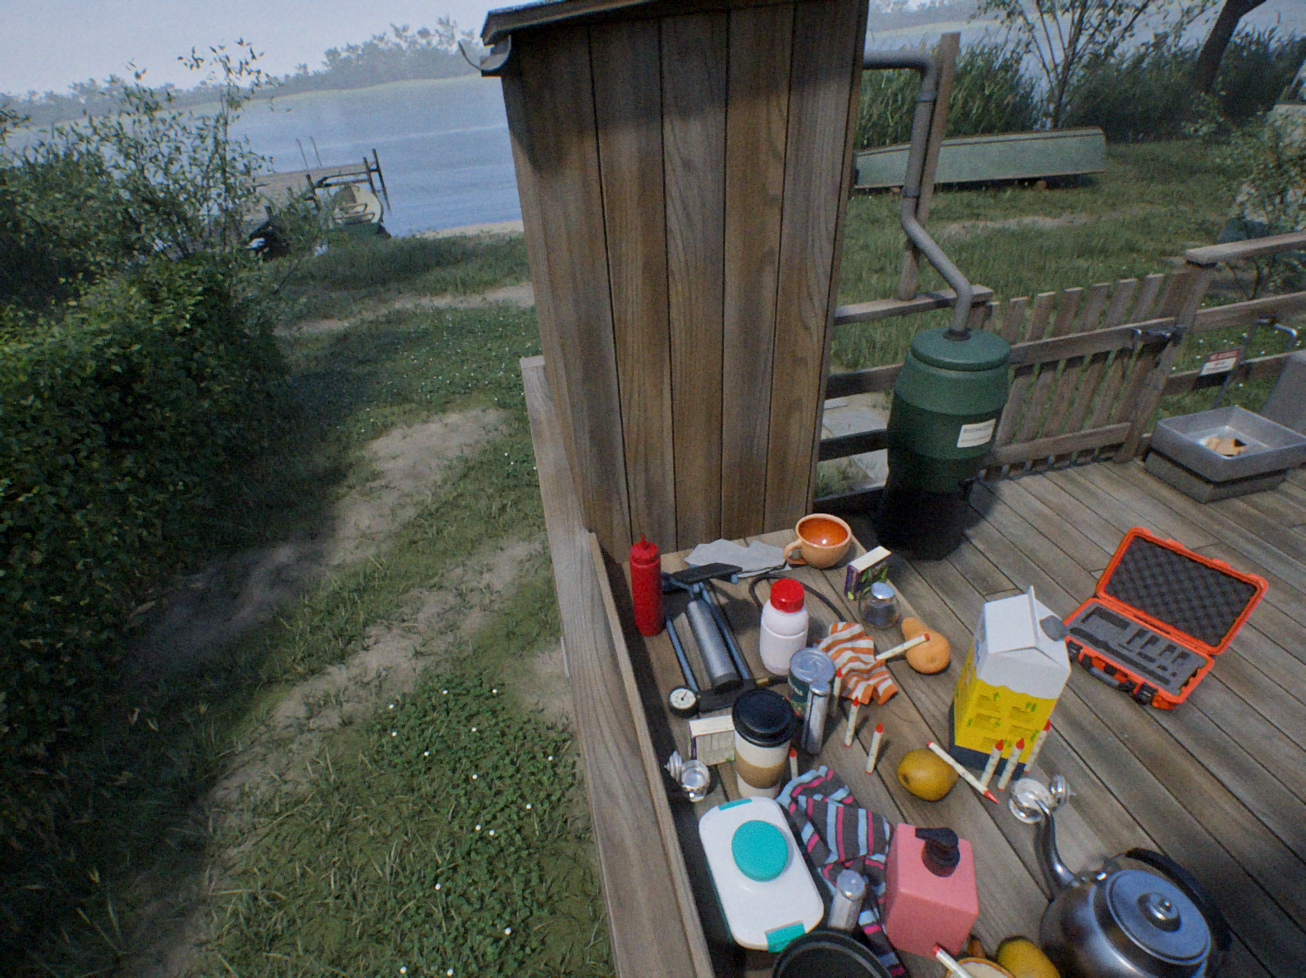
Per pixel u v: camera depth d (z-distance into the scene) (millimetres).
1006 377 2112
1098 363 2588
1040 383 2585
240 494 4349
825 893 774
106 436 3186
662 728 992
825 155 1038
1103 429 2765
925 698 994
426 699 2762
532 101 918
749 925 673
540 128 939
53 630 2613
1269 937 1424
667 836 766
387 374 5862
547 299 1233
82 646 2775
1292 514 2527
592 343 1134
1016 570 2413
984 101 11821
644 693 1049
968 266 6850
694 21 905
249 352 4681
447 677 2847
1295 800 1654
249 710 2806
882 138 12063
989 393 2087
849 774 905
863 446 2583
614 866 793
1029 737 825
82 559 2667
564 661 2841
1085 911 659
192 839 2341
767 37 933
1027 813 817
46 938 2071
